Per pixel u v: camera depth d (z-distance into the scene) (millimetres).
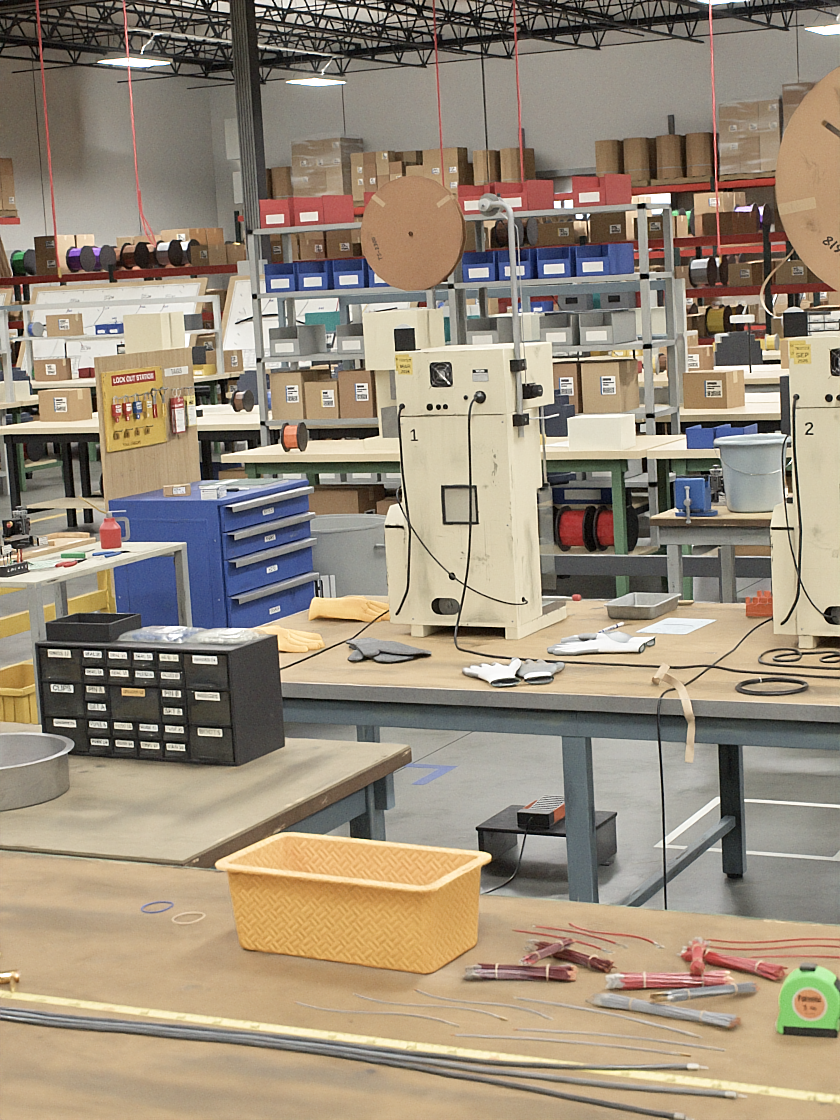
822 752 7253
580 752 4793
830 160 4991
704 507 7727
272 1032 2390
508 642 5424
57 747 3661
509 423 5380
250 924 2670
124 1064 2318
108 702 3802
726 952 2575
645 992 2452
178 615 7391
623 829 6422
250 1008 2472
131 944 2736
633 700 4670
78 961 2679
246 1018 2440
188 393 8430
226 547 7780
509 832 6045
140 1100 2213
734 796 5822
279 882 2631
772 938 2618
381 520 9066
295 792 3489
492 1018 2395
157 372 8234
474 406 5398
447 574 5504
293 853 2786
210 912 2855
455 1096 2176
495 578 5444
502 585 5439
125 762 3776
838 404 4982
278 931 2649
